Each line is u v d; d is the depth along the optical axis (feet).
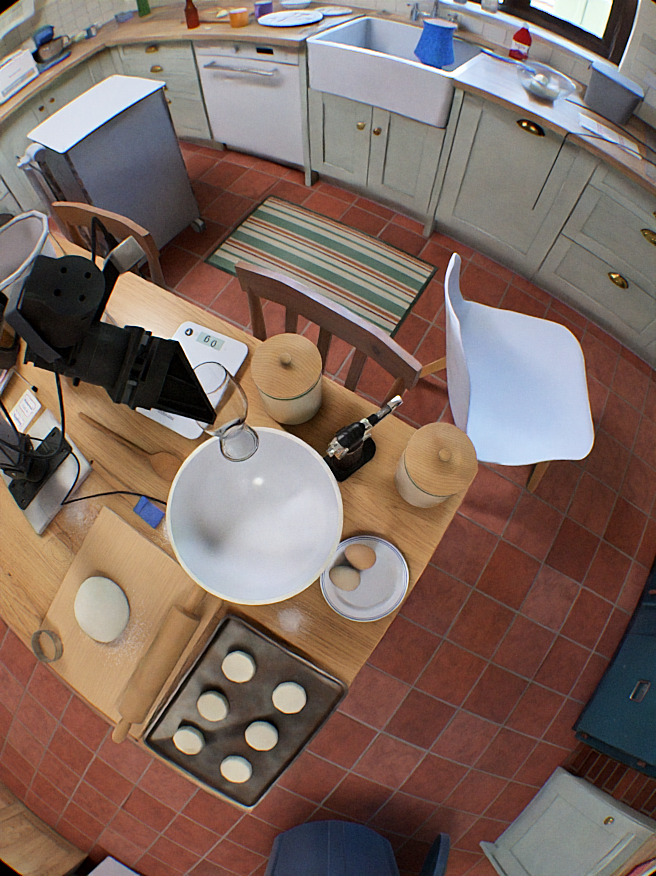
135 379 1.316
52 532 2.641
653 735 2.614
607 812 2.461
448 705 4.535
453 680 4.627
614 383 5.722
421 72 3.662
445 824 3.971
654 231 3.739
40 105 4.476
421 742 4.394
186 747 2.181
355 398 2.924
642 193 3.455
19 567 2.556
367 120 4.819
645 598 4.344
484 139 4.220
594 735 3.519
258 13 3.947
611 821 2.232
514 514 5.195
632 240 4.112
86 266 1.030
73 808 3.773
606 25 2.745
